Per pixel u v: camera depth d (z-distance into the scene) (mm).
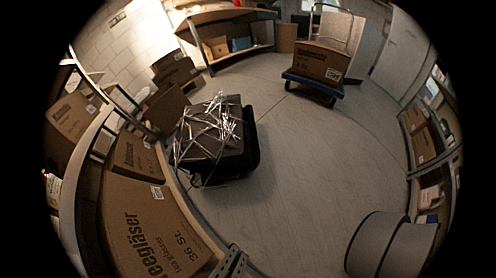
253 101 685
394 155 316
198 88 974
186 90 1050
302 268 224
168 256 114
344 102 594
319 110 575
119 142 208
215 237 286
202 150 307
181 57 619
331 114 549
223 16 618
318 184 385
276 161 464
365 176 341
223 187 441
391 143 359
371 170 343
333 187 364
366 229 190
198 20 487
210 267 205
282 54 1339
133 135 336
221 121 350
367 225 200
